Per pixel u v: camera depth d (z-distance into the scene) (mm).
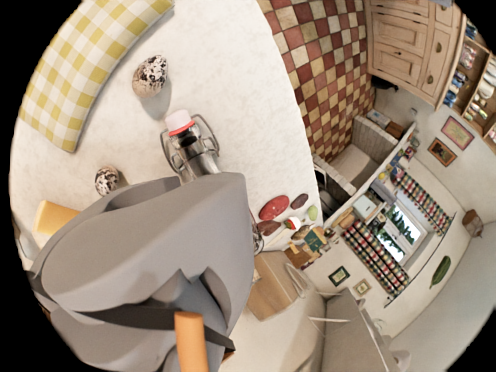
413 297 957
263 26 87
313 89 1097
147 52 59
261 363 281
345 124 1767
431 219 1177
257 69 119
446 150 1015
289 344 459
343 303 1090
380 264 1299
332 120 1550
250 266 87
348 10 577
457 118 655
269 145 203
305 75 956
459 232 907
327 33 725
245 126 161
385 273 1232
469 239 744
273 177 263
